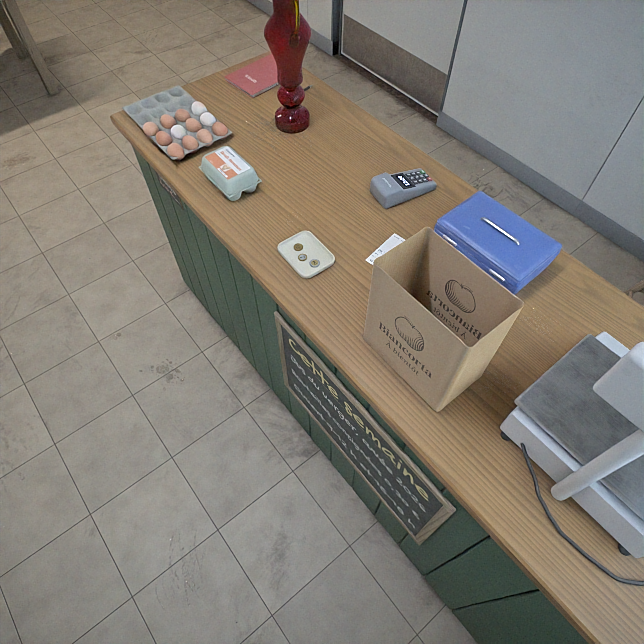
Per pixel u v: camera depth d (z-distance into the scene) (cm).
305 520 172.7
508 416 90.0
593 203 244.1
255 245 122.2
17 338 214.4
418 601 158.9
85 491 178.2
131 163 279.5
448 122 290.4
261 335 159.0
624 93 205.9
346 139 145.6
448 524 111.3
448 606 152.0
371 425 115.3
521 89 242.4
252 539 169.2
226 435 189.9
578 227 251.6
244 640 153.0
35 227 251.5
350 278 116.4
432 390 93.5
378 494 143.5
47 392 200.1
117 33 360.7
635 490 78.9
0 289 229.4
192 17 374.1
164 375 204.4
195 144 139.0
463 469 91.2
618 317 110.2
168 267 236.8
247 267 119.7
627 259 239.7
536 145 252.3
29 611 157.3
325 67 335.3
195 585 161.4
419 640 153.0
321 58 341.6
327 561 165.4
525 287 114.9
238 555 166.4
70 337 214.7
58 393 199.8
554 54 220.5
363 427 121.2
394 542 168.7
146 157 142.5
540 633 101.6
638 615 78.3
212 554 166.6
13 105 310.7
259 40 355.2
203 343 213.0
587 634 77.3
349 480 169.1
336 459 167.9
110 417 194.1
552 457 85.5
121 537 169.6
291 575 163.1
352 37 325.4
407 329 88.5
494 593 111.3
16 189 267.4
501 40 237.1
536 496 88.5
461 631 154.3
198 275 189.7
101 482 180.0
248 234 124.2
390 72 314.7
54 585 161.4
